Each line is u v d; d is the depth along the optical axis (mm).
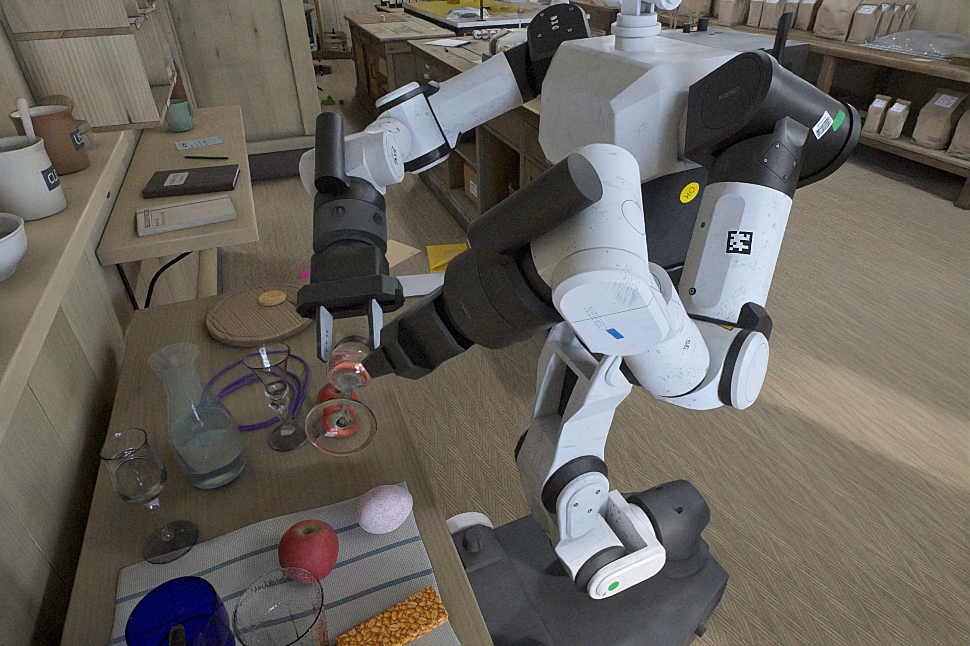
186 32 3732
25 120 688
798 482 1910
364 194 697
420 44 3709
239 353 1096
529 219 381
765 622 1527
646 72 685
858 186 4066
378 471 852
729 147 616
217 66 3888
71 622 670
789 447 2039
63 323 1016
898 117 4021
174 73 1615
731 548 1711
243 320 1157
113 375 1206
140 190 1558
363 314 699
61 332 1000
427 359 498
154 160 1764
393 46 4820
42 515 802
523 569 1477
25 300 549
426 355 497
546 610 1387
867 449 2026
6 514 719
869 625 1517
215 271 2691
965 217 3614
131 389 1013
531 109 2327
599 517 1399
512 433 2114
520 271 420
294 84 4112
